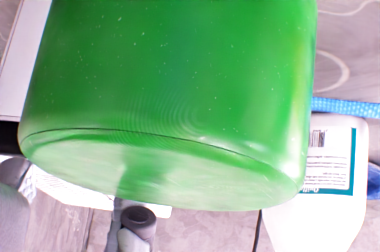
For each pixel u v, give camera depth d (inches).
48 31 4.05
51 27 4.01
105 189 5.04
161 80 3.35
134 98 3.32
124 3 3.59
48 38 3.98
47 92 3.66
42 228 40.34
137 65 3.40
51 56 3.80
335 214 18.30
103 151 3.64
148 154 3.53
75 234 60.82
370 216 37.95
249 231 77.53
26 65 9.09
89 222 74.14
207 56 3.44
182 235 76.42
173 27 3.47
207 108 3.34
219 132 3.34
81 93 3.44
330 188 18.63
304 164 4.02
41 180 10.30
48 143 3.70
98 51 3.51
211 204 4.96
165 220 76.88
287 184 3.89
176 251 75.61
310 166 19.28
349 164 18.78
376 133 21.26
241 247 76.67
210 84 3.40
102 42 3.53
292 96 3.81
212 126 3.32
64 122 3.46
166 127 3.28
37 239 38.97
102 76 3.43
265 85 3.59
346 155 18.90
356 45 14.73
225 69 3.46
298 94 3.89
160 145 3.34
